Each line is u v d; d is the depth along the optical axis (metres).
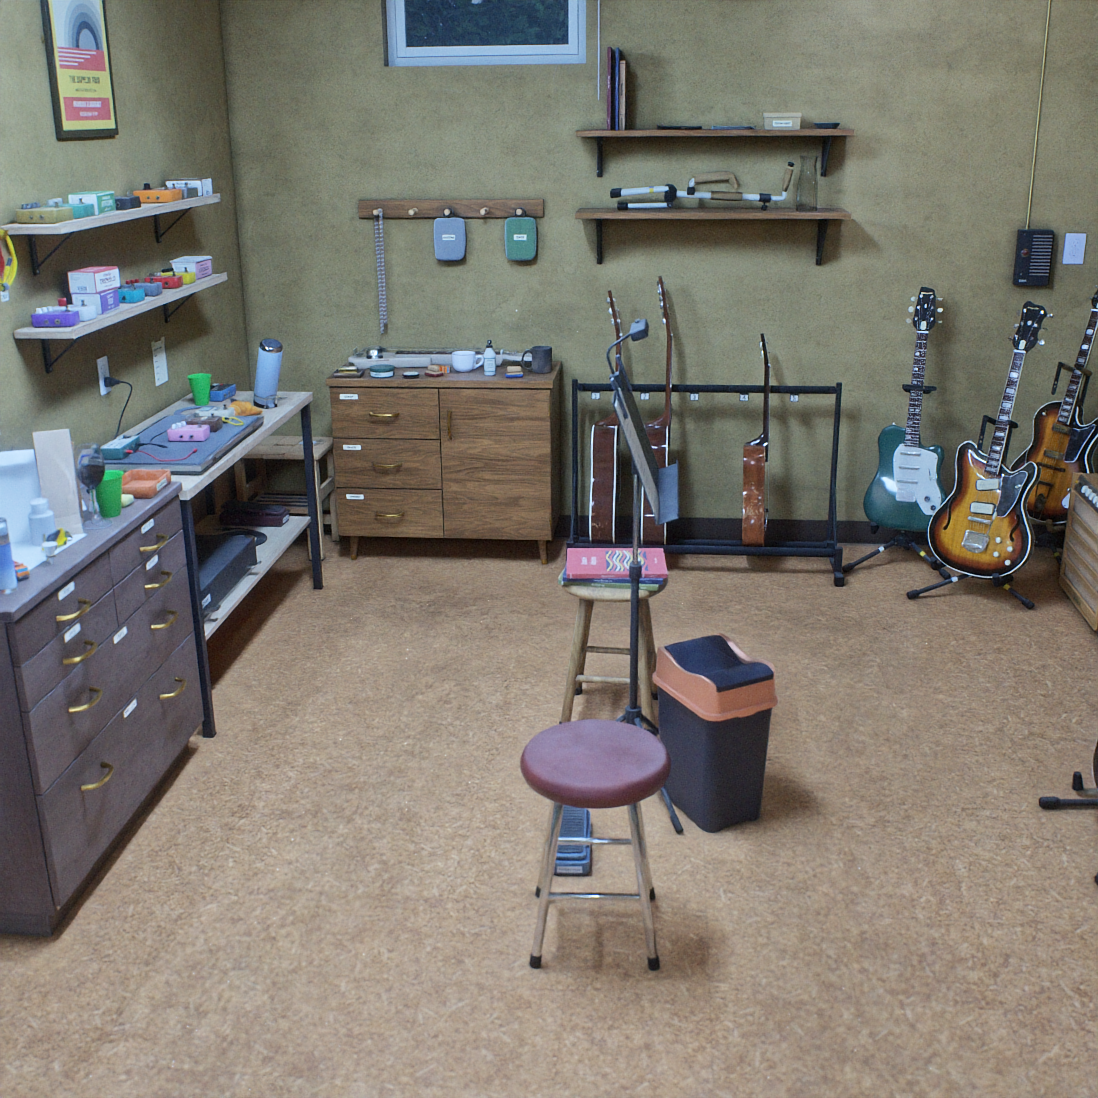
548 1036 2.492
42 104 3.496
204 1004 2.588
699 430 5.234
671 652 3.223
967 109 4.723
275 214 5.107
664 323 4.885
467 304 5.153
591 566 3.635
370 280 5.159
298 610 4.664
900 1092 2.332
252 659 4.247
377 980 2.660
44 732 2.661
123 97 4.020
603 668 4.152
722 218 4.674
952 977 2.644
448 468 4.953
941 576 4.906
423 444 4.930
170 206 3.985
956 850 3.103
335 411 4.920
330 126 4.971
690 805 3.240
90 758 2.883
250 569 4.192
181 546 3.412
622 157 4.904
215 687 4.040
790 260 4.971
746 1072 2.389
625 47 4.769
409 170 4.998
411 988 2.634
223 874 3.039
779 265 4.982
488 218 5.031
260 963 2.715
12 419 3.385
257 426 4.089
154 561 3.227
